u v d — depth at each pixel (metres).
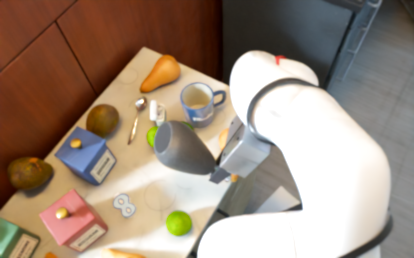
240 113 0.404
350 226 0.277
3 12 0.595
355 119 1.800
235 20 1.323
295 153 0.315
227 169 0.586
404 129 1.765
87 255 0.720
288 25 1.202
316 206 0.286
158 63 0.879
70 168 0.753
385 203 0.280
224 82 1.714
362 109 1.828
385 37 2.063
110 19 0.851
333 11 1.058
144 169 0.809
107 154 0.758
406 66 1.956
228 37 1.426
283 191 0.828
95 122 0.793
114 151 0.833
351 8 1.011
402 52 2.005
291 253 0.301
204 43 1.416
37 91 0.747
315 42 1.197
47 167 0.774
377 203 0.274
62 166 0.818
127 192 0.783
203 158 0.626
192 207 0.764
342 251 0.288
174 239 0.732
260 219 0.327
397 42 2.042
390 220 0.292
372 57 1.992
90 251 0.724
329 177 0.273
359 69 1.953
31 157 0.823
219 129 0.854
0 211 0.769
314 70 1.310
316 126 0.312
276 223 0.320
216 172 0.645
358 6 0.994
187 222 0.696
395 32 2.080
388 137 1.746
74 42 0.780
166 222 0.701
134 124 0.856
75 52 0.797
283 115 0.371
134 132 0.856
